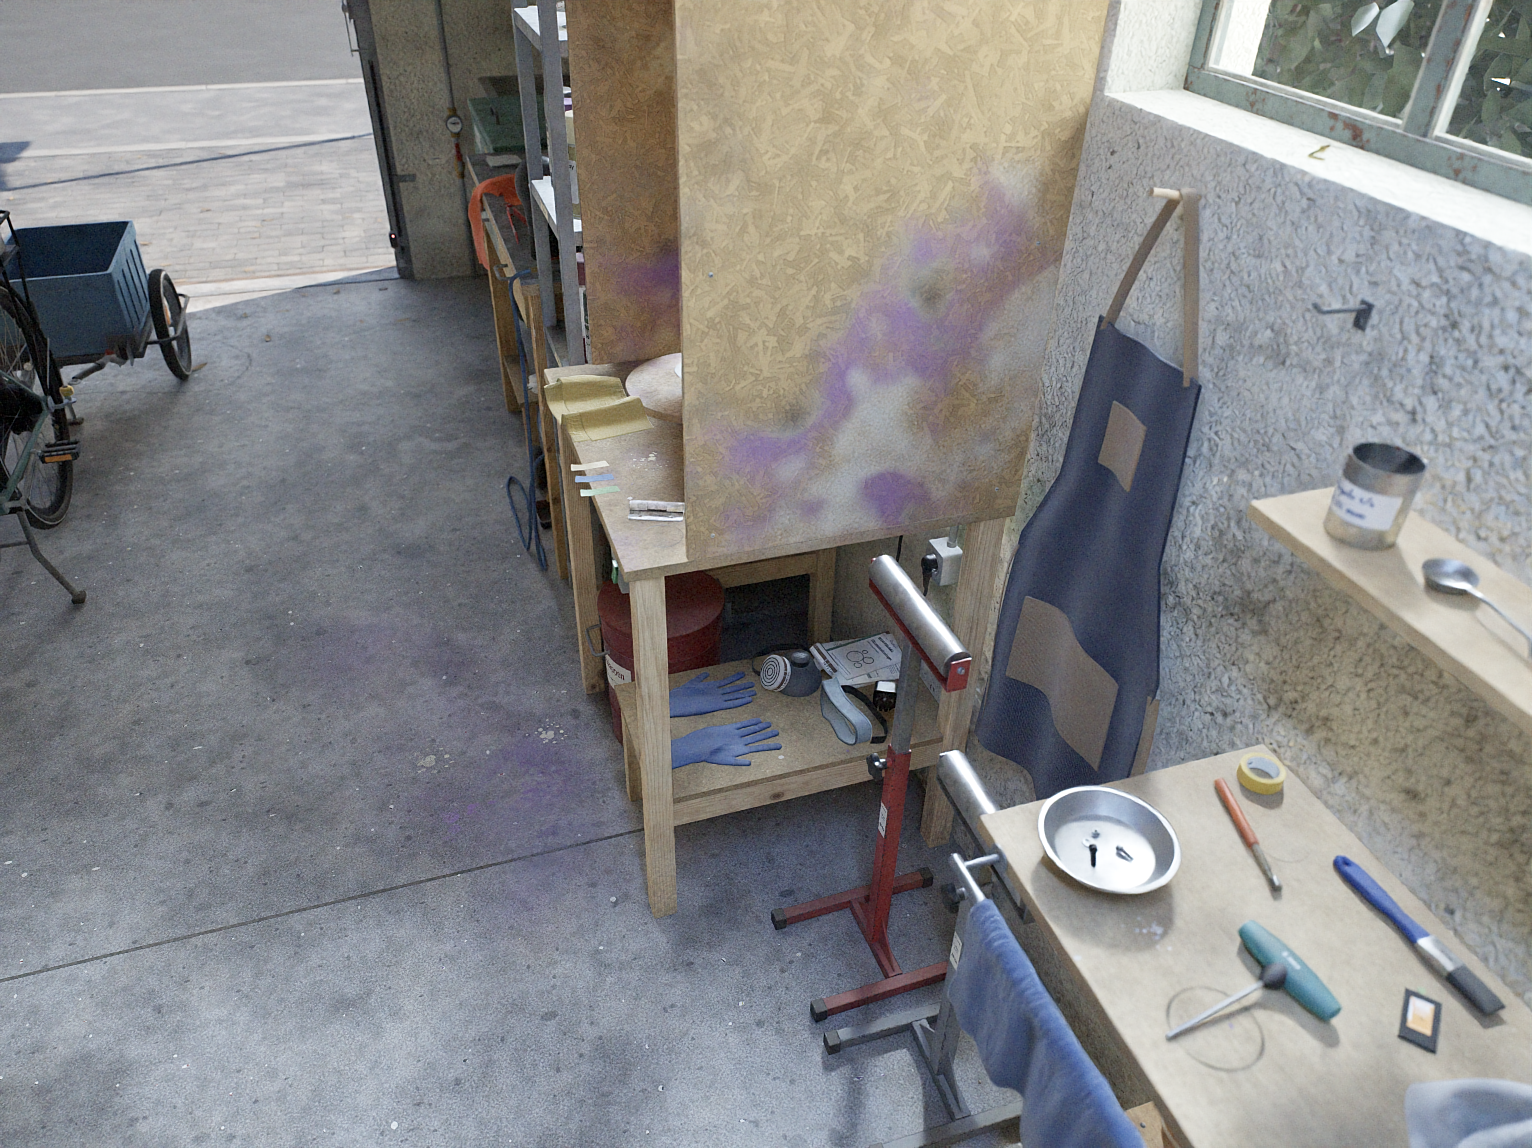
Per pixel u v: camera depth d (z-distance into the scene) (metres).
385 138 4.570
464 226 4.927
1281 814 1.267
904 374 1.619
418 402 3.979
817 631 2.827
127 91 7.968
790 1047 1.941
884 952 2.066
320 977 2.037
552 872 2.247
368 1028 1.955
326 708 2.637
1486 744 1.066
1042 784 1.843
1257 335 1.262
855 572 2.650
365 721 2.603
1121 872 1.174
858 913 2.143
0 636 2.835
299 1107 1.835
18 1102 1.832
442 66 4.492
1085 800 1.241
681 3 1.241
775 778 2.056
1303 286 1.183
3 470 2.878
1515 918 1.068
